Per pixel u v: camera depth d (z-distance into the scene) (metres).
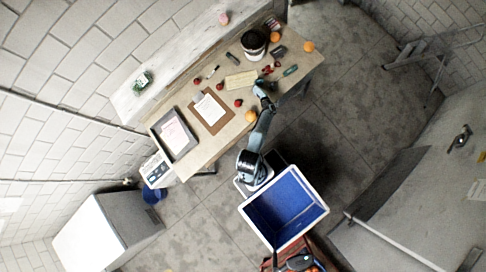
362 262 1.246
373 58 2.349
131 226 1.844
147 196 2.302
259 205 2.081
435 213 0.915
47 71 0.718
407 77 2.249
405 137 2.152
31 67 0.635
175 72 1.115
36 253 1.427
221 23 1.100
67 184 1.426
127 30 0.911
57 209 1.533
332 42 2.451
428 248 0.766
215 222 2.307
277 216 2.039
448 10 1.370
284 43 1.569
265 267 1.981
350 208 2.020
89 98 1.048
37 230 1.457
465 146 1.051
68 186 1.454
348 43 2.422
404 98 2.219
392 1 1.950
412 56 1.833
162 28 1.064
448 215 0.804
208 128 1.539
